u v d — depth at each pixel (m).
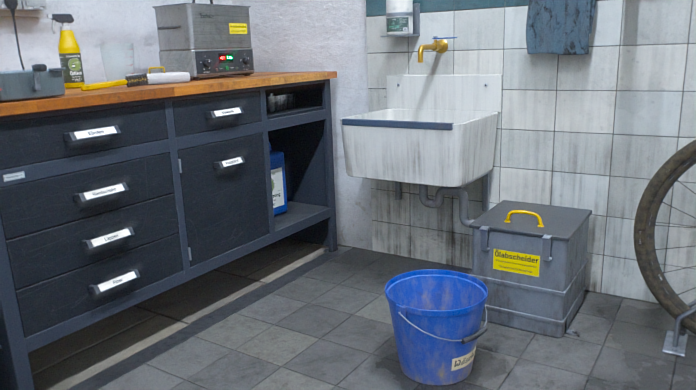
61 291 1.596
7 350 1.506
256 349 1.847
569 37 1.925
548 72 2.076
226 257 2.125
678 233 1.961
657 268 1.749
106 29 2.303
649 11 1.859
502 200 2.179
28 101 1.439
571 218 1.926
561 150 2.113
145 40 2.464
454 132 1.908
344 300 2.181
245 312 2.112
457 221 2.414
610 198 2.057
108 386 1.670
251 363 1.765
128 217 1.753
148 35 2.469
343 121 2.130
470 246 2.407
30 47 2.082
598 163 2.052
